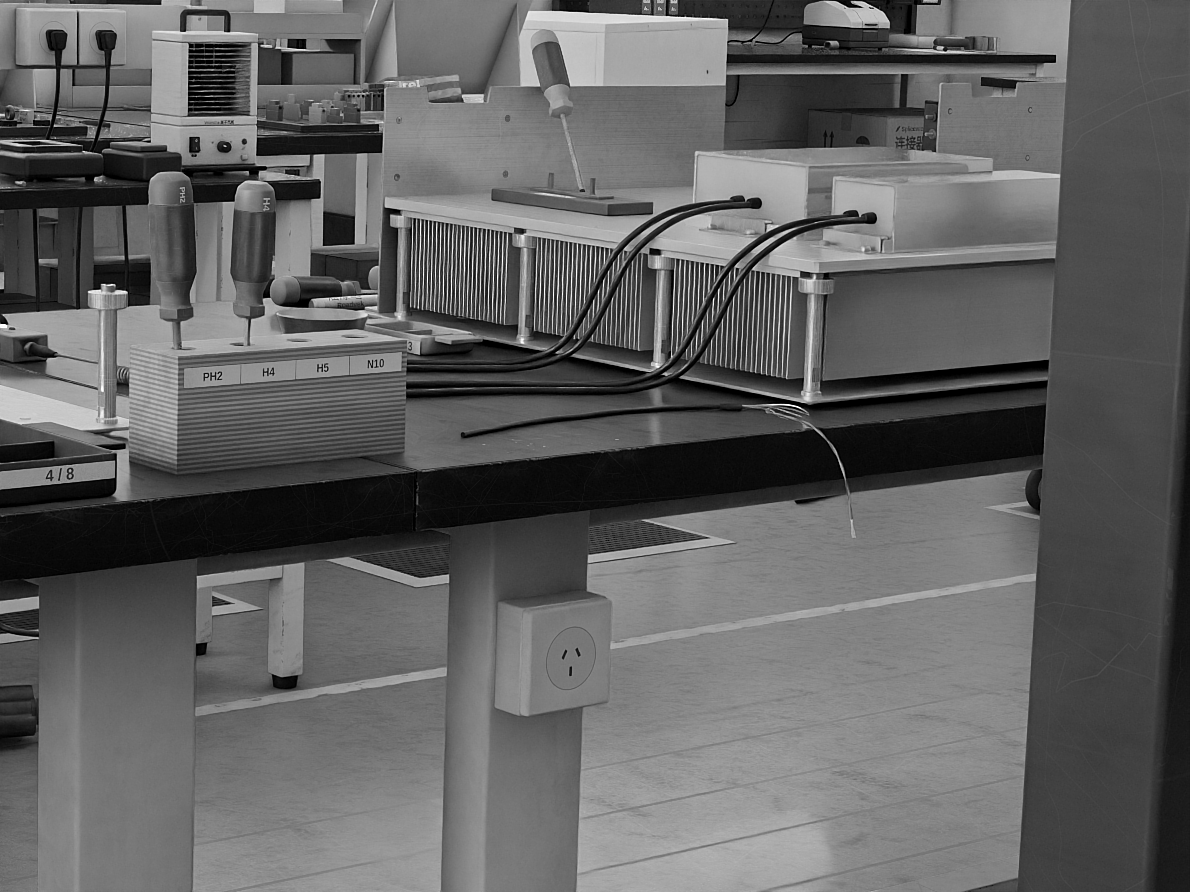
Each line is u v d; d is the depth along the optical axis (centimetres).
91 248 638.2
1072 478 68.5
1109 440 67.6
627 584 567.5
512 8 721.3
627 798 427.4
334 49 705.5
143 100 662.7
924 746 460.6
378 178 770.2
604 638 241.1
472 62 724.8
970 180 268.9
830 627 538.0
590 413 248.6
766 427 247.0
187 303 217.7
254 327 296.6
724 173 279.0
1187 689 67.6
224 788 425.3
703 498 270.0
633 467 235.4
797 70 1047.8
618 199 293.1
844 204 267.6
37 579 218.6
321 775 433.5
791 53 1046.7
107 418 231.4
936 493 672.5
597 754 449.7
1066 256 68.1
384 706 472.9
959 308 269.0
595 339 278.9
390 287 303.0
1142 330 66.6
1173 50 65.4
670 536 610.0
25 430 216.9
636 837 409.1
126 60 480.8
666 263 269.9
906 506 655.8
